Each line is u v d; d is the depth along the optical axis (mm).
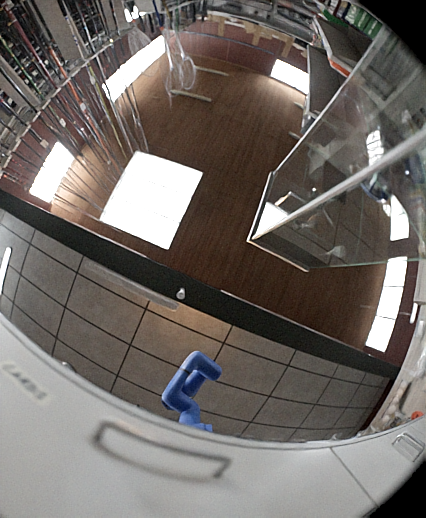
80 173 4574
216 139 4414
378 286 3851
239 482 130
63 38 555
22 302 2783
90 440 146
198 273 4254
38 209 2496
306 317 4021
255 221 910
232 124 4417
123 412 221
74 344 2680
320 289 4030
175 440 199
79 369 2653
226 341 2551
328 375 2378
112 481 101
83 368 2650
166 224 4464
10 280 2826
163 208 4490
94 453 130
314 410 2340
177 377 696
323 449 187
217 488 119
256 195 4255
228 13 1722
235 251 4220
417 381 833
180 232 4315
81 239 2413
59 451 109
